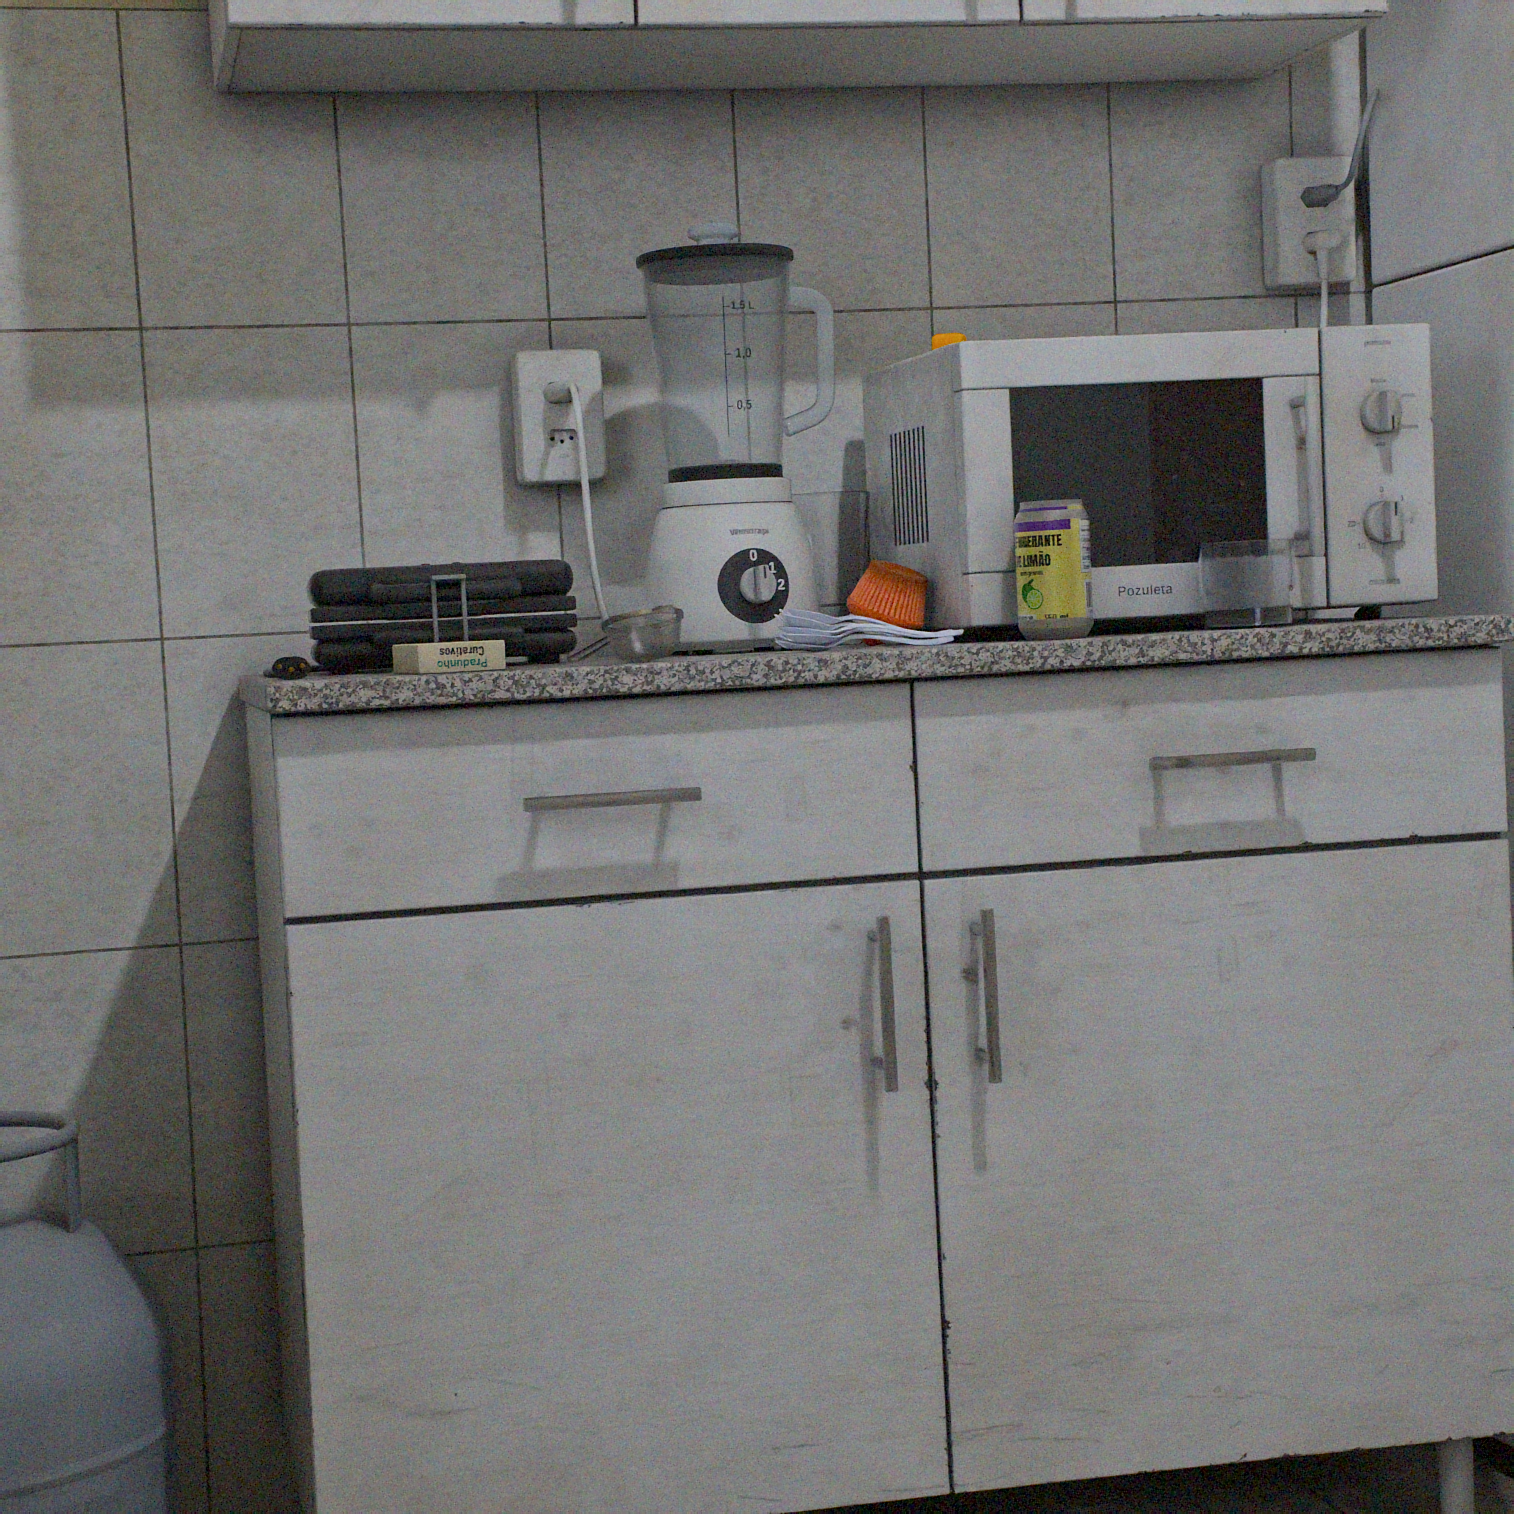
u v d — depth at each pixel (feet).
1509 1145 8.585
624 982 8.002
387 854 7.848
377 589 8.314
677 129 9.547
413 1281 7.911
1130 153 9.880
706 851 8.036
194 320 9.243
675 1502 8.092
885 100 9.692
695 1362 8.088
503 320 9.450
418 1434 7.931
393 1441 7.917
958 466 8.481
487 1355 7.963
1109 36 9.007
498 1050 7.935
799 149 9.637
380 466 9.384
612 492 9.549
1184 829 8.333
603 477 9.384
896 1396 8.216
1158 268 9.919
